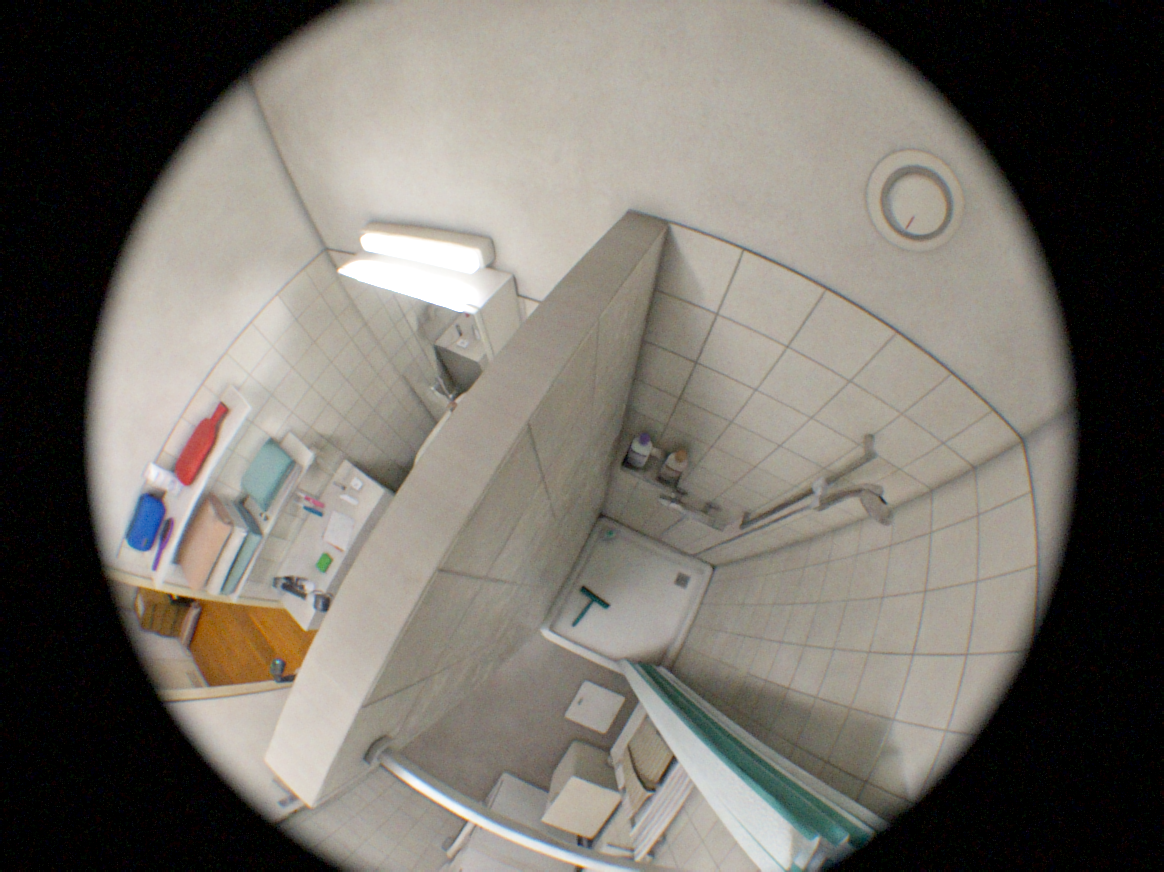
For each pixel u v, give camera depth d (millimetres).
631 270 408
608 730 1688
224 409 748
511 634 826
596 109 354
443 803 197
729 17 168
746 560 1633
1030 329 200
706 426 892
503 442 297
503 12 230
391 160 555
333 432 1468
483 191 570
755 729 752
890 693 400
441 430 302
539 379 327
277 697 1259
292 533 1361
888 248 310
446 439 298
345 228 849
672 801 699
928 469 540
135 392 452
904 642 449
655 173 415
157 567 503
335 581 1349
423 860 757
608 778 1237
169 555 539
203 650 1532
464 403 315
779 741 619
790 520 1081
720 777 429
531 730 1681
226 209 539
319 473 1456
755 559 1530
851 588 743
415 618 236
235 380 853
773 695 794
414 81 362
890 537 673
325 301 1126
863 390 519
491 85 355
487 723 1688
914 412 472
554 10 220
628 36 237
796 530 1120
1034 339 201
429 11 226
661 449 1120
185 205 392
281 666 796
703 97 282
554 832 1030
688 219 460
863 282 376
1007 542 286
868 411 547
